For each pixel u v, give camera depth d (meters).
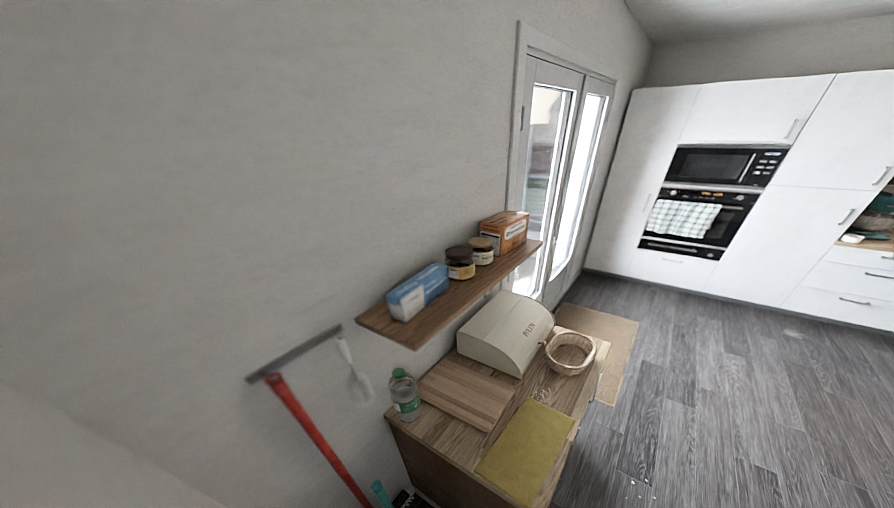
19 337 0.303
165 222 0.364
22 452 0.241
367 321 0.669
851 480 1.355
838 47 1.957
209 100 0.359
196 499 0.480
